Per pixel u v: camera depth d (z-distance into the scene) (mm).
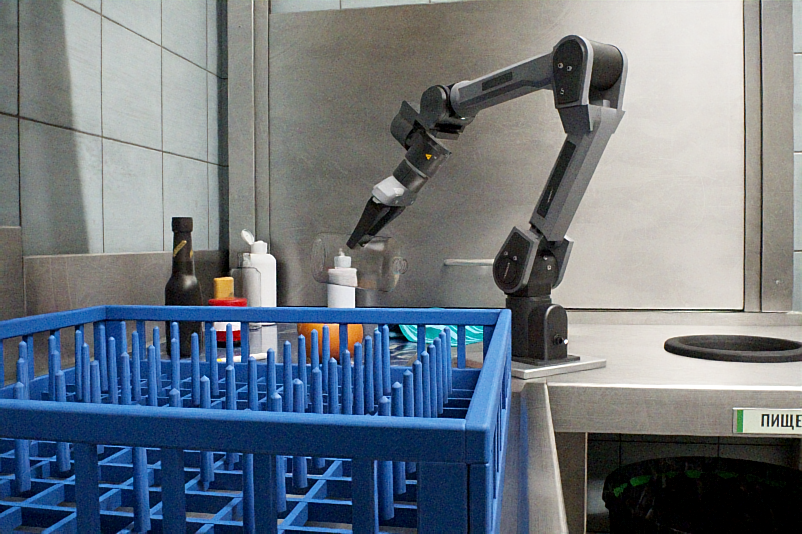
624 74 896
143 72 1275
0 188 919
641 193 1428
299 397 455
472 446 294
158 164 1331
